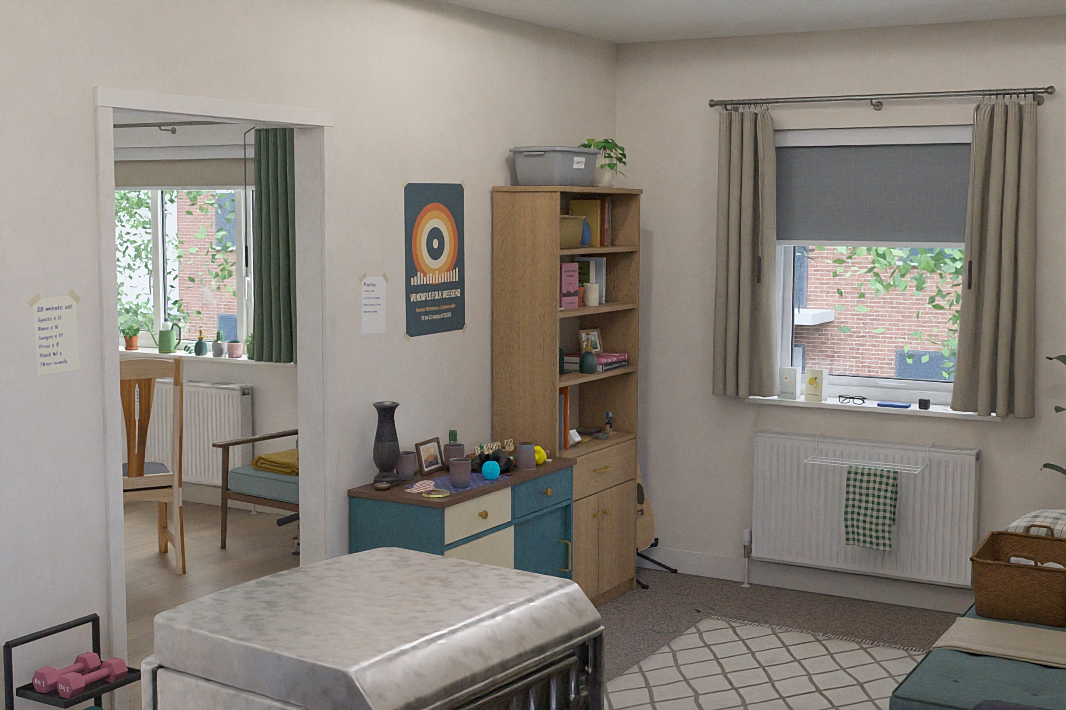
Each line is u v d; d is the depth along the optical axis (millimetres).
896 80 6030
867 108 6104
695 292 6593
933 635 5762
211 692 2569
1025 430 5885
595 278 6280
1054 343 5796
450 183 5487
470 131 5595
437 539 4802
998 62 5811
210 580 6572
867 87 6096
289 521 5289
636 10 5585
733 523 6598
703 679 5191
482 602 2795
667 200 6625
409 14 5184
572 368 6145
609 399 6402
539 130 6081
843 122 6163
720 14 5688
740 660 5412
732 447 6567
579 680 2920
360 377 5041
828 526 6224
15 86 3654
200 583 6519
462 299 5609
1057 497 5844
